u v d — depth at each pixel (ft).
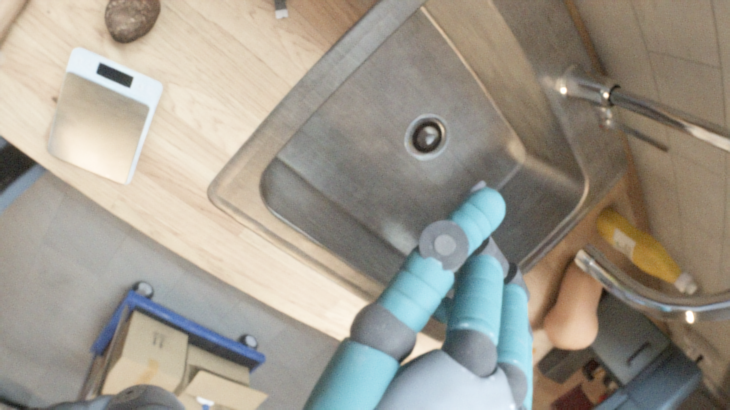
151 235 1.374
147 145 1.204
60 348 5.013
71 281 4.499
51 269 4.320
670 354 2.003
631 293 0.852
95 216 4.171
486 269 0.397
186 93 1.160
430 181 2.271
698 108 1.107
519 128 2.133
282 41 1.163
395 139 2.071
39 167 2.208
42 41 0.924
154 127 1.182
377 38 1.230
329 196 2.138
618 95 1.233
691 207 1.624
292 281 1.667
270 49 1.166
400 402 0.294
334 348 6.512
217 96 1.195
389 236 2.398
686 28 0.899
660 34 1.028
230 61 1.150
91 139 1.076
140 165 1.230
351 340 0.351
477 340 0.317
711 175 1.291
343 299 1.803
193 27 1.062
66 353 5.095
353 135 1.996
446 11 1.603
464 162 2.267
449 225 0.382
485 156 2.287
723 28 0.765
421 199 2.320
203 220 1.405
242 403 4.583
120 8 0.840
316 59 1.223
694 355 3.306
